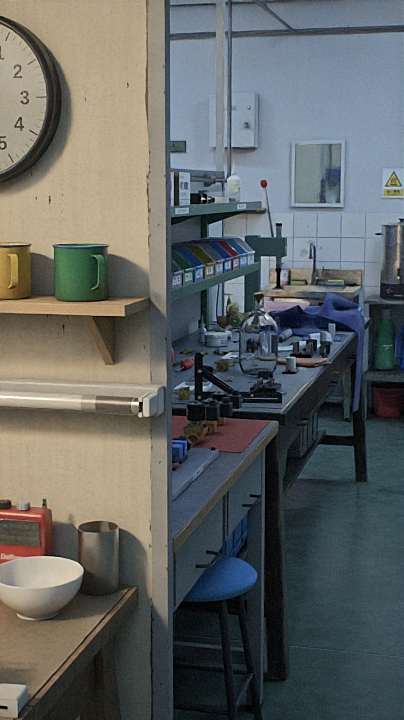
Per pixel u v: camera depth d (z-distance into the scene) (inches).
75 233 73.41
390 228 267.20
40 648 64.98
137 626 76.61
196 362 126.05
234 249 176.36
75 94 71.98
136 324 73.31
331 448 240.68
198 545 89.19
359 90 274.80
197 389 126.52
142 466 74.72
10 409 76.52
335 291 264.59
